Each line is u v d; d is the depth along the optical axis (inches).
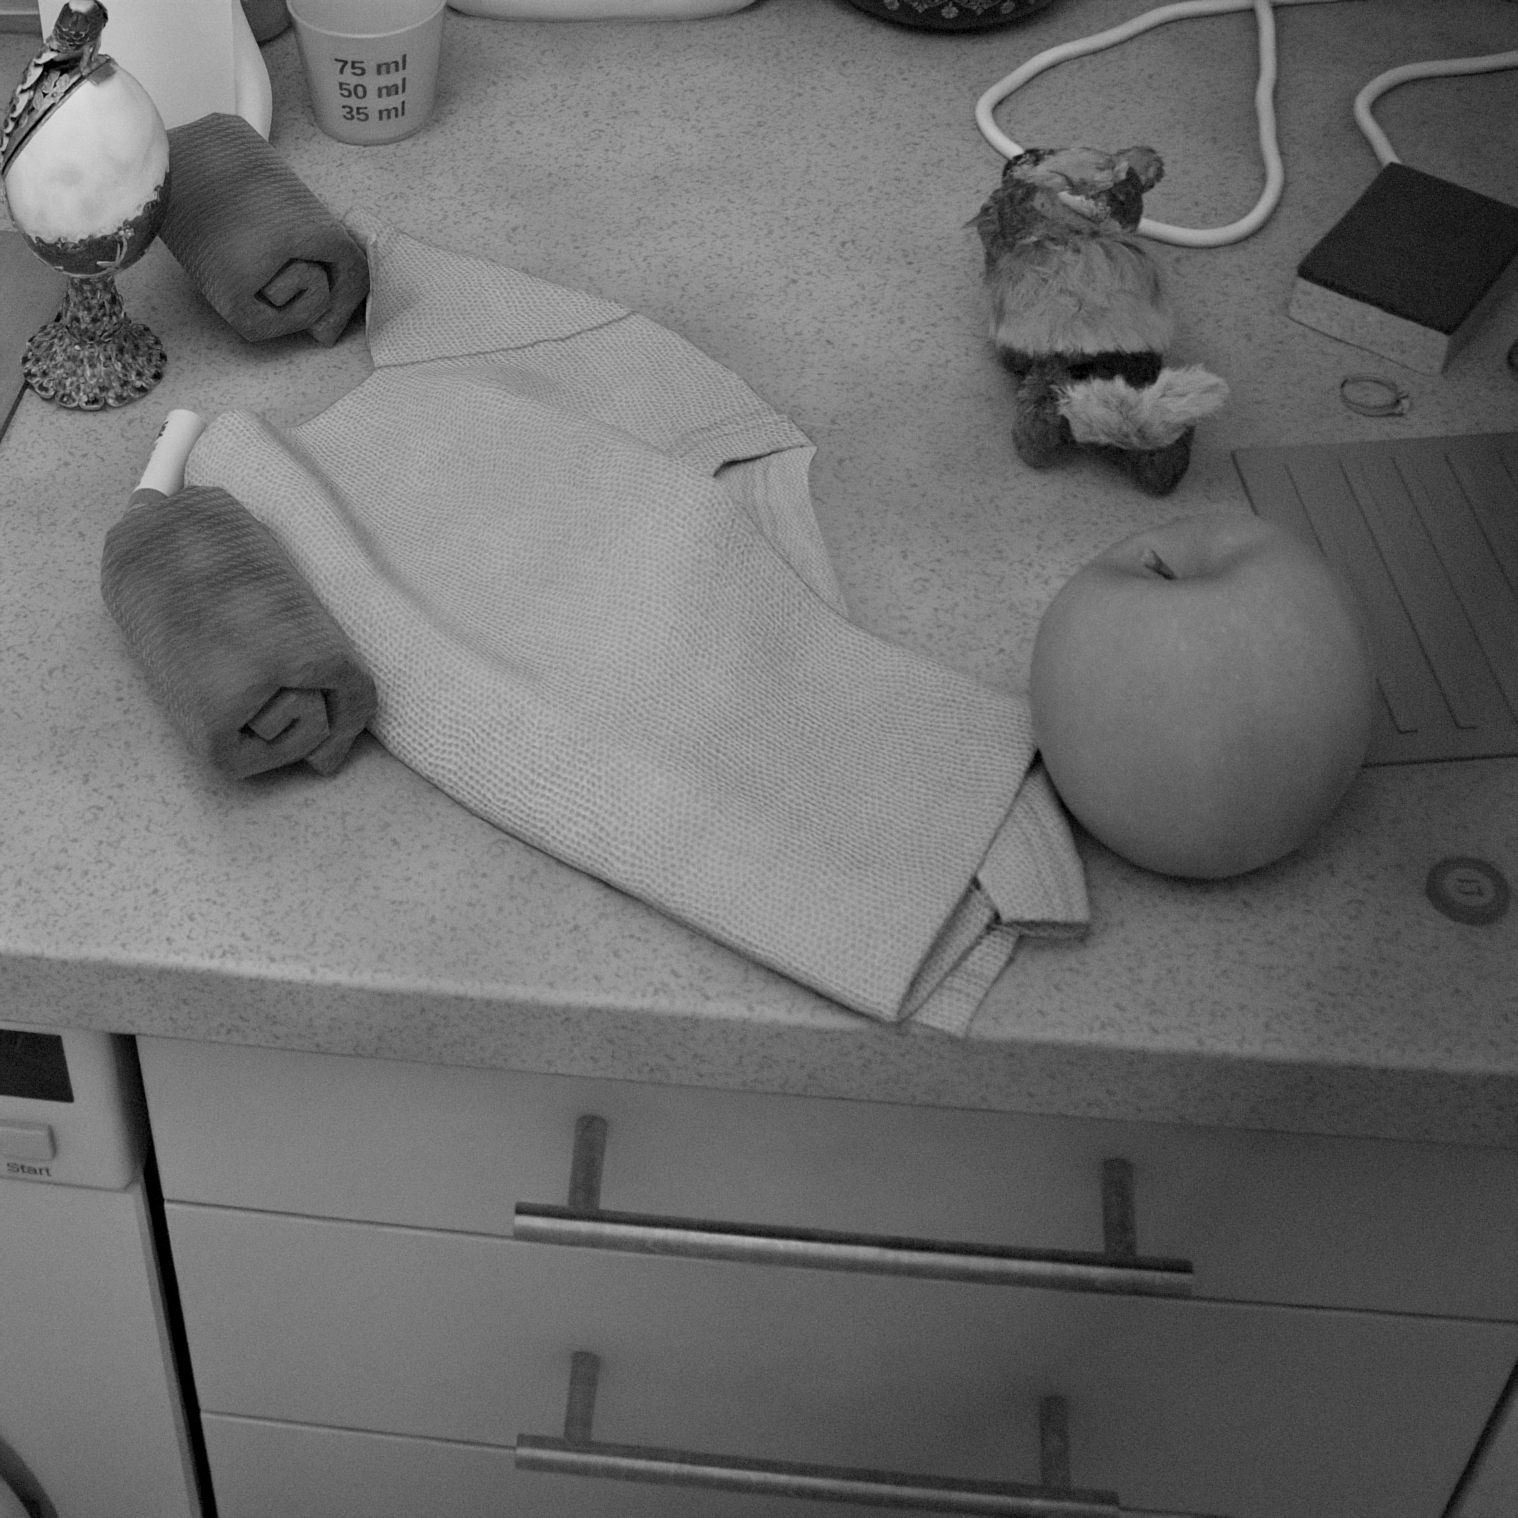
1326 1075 27.44
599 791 29.86
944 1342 34.49
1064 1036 27.85
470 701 30.92
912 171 39.70
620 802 29.73
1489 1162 30.21
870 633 32.02
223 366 37.56
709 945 29.18
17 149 34.70
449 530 33.94
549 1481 38.62
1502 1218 30.84
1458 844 29.20
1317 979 28.01
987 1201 32.32
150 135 34.69
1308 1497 35.52
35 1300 37.99
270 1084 33.34
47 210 34.74
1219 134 39.80
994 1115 31.21
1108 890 29.22
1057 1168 31.66
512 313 37.73
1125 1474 35.88
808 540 33.82
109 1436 40.25
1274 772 27.19
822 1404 35.97
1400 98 40.14
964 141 40.18
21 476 36.14
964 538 33.68
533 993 28.95
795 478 34.72
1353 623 27.50
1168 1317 33.28
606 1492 38.55
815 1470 34.39
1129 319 34.27
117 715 32.63
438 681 31.21
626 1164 33.11
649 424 35.67
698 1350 35.61
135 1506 41.62
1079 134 40.08
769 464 34.97
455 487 34.59
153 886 30.52
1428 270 35.48
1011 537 33.62
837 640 31.89
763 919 28.63
